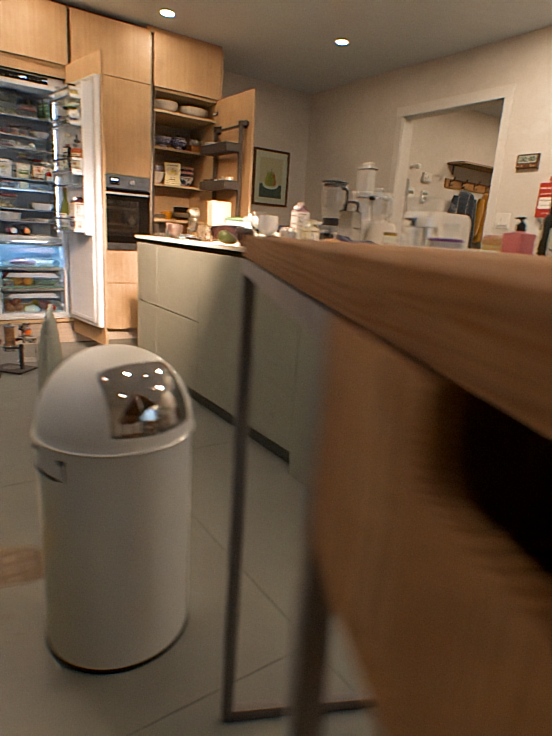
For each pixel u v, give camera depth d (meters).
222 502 1.921
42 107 3.909
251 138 4.068
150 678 1.155
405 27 3.717
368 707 1.118
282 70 4.890
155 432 1.064
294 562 1.598
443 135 5.664
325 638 0.362
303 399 2.044
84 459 1.029
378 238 2.347
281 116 5.498
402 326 0.199
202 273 2.675
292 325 2.061
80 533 1.072
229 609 0.994
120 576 1.106
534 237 1.758
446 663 0.154
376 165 4.952
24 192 4.214
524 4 3.246
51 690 1.109
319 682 0.371
